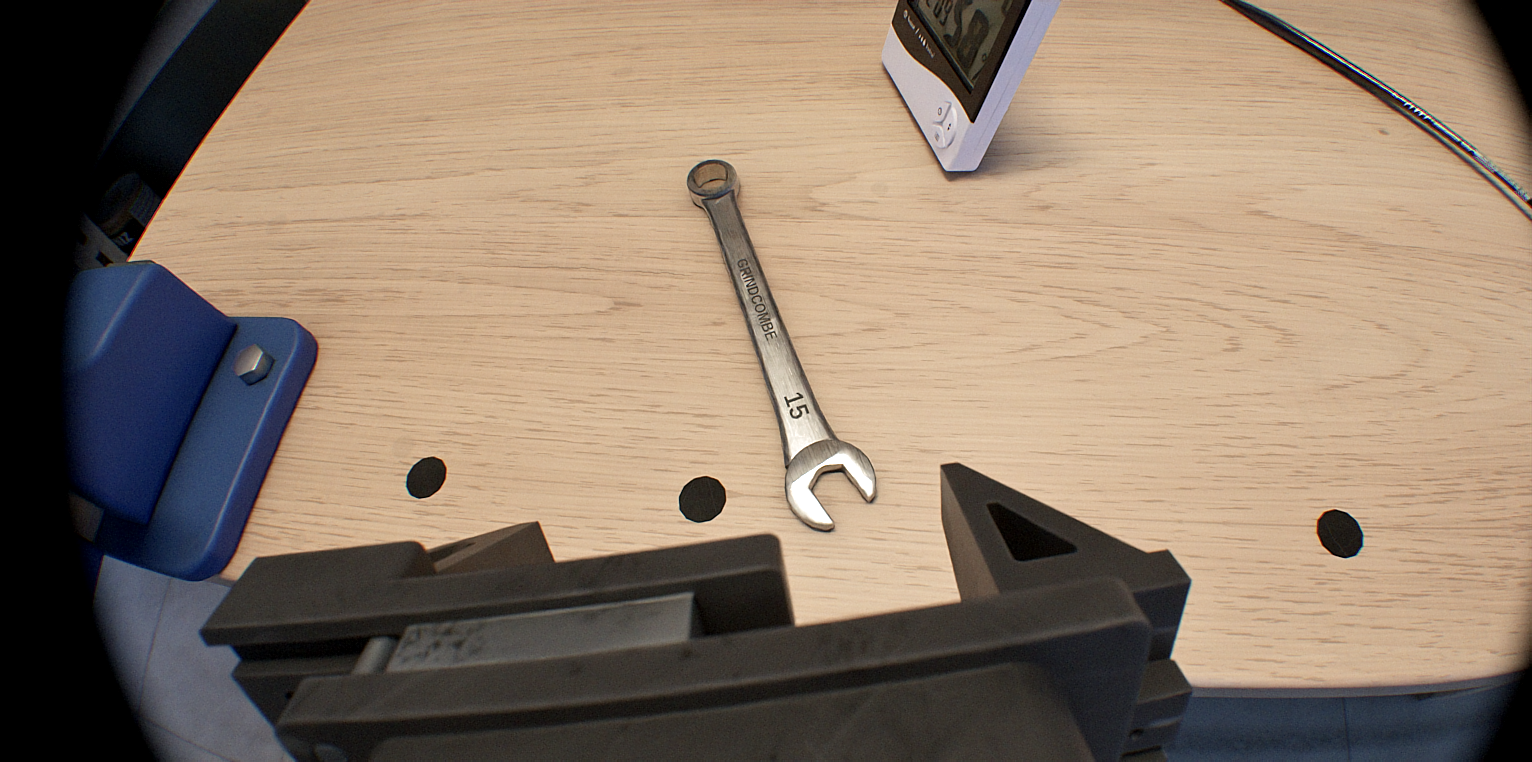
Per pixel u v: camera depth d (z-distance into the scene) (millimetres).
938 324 281
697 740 69
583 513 253
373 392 288
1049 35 368
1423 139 314
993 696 69
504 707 70
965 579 135
